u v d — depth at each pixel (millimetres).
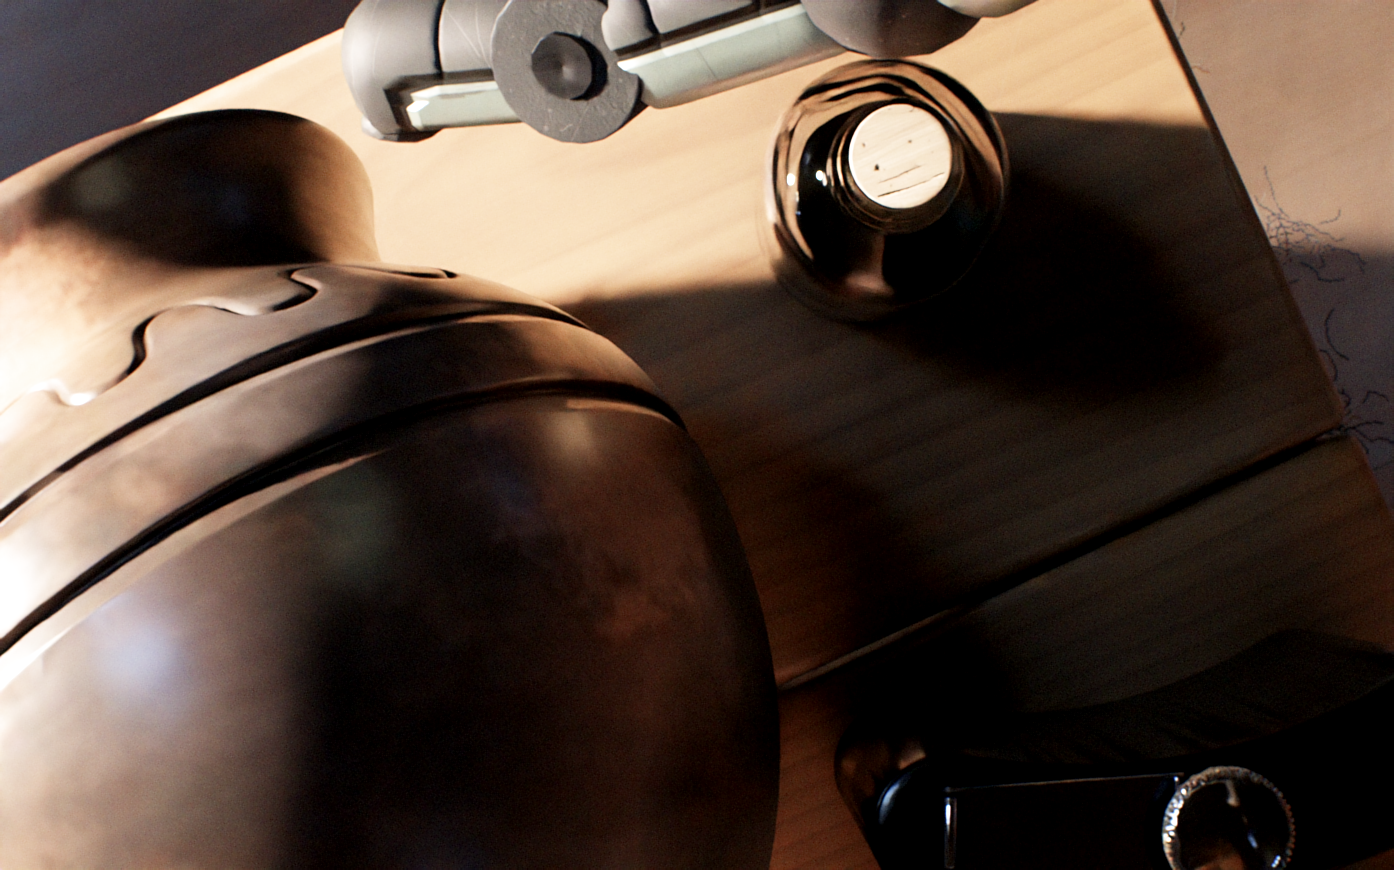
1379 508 592
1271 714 492
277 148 518
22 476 461
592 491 472
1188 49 1317
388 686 445
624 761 461
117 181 499
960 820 470
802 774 591
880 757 504
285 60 594
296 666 443
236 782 441
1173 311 593
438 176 593
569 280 593
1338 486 592
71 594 450
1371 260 1315
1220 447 592
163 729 443
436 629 449
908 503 592
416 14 337
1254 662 567
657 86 326
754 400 592
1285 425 593
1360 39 1317
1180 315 593
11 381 491
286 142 520
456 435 462
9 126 1314
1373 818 470
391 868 444
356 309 476
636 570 471
